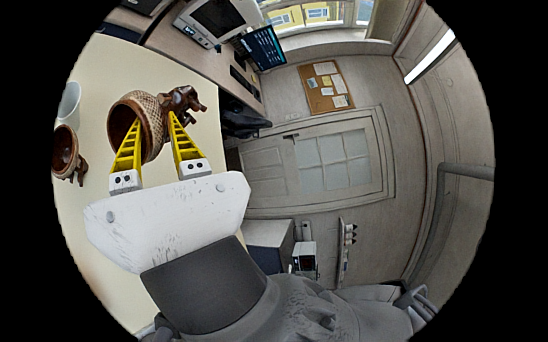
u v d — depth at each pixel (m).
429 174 0.866
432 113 0.735
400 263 1.001
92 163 0.086
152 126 0.078
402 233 1.065
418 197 0.987
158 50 0.263
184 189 0.057
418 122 0.941
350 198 1.360
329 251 1.453
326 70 1.327
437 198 0.631
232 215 0.065
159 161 0.327
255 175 1.732
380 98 1.140
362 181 1.321
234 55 0.974
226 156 1.875
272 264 1.027
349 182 1.365
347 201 1.358
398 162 1.121
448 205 0.493
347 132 1.352
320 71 1.353
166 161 0.355
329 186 1.457
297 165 1.552
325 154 1.455
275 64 1.212
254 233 1.338
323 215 1.474
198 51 0.518
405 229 1.049
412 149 1.024
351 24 0.786
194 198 0.058
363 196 1.290
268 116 1.628
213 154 0.610
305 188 1.551
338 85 1.302
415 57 0.570
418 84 0.796
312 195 1.509
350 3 0.437
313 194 1.505
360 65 1.167
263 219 1.736
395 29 0.418
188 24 0.313
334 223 1.430
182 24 0.289
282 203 1.635
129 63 0.145
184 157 0.083
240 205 0.073
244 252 0.050
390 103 1.094
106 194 0.124
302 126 1.486
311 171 1.518
